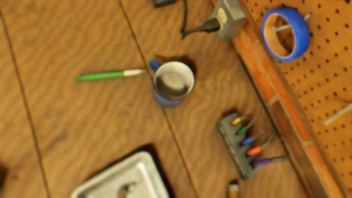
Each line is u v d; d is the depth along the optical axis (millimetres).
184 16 803
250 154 636
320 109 527
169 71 702
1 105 591
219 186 648
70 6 721
